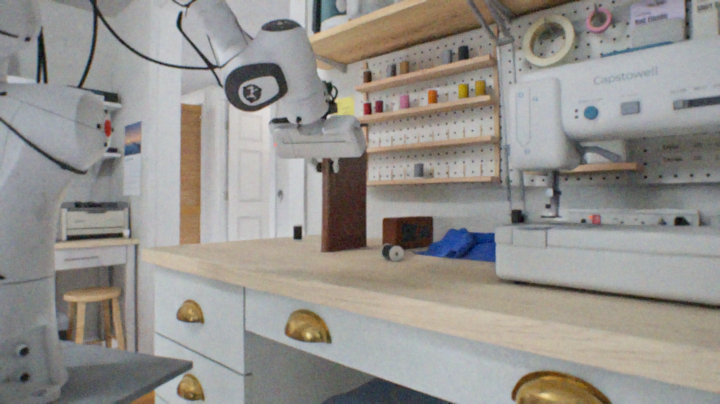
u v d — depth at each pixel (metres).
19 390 0.504
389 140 1.275
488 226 1.088
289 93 0.789
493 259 0.793
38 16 0.531
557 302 0.469
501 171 1.045
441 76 1.151
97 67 2.857
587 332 0.372
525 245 0.558
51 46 2.653
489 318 0.433
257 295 0.739
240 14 2.905
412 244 1.005
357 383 0.994
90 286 2.807
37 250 0.538
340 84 1.445
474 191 1.115
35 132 0.511
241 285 0.729
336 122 0.857
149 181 2.426
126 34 2.761
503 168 1.041
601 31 0.868
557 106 0.578
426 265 0.746
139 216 2.558
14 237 0.515
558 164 0.580
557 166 0.584
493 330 0.430
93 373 0.602
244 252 0.932
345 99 1.427
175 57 2.486
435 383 0.502
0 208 0.504
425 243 1.043
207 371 0.850
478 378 0.466
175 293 0.946
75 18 2.756
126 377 0.590
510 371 0.443
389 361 0.548
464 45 1.068
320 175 1.502
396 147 1.187
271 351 0.810
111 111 2.917
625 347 0.352
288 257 0.852
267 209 5.031
